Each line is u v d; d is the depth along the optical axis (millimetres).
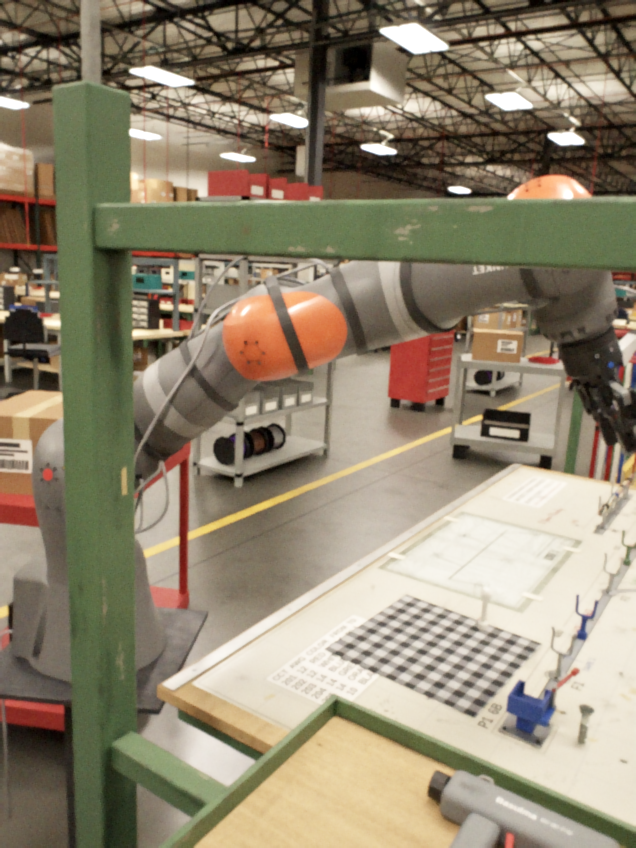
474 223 429
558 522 1786
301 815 637
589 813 632
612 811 823
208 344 1069
